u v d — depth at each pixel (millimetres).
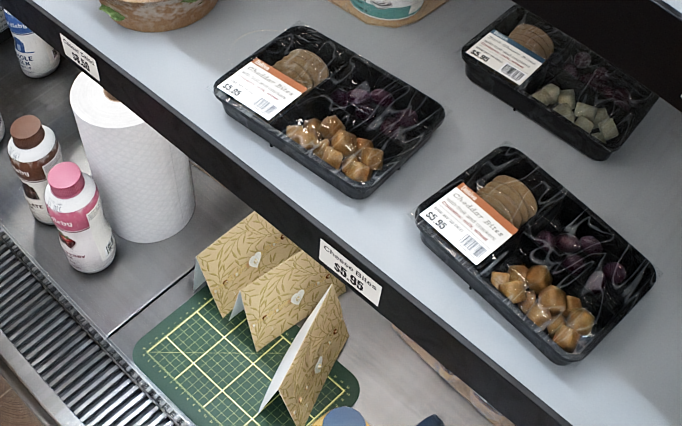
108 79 729
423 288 591
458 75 711
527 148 664
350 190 619
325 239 608
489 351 562
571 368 553
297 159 645
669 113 692
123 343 966
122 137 865
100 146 885
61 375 943
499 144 666
